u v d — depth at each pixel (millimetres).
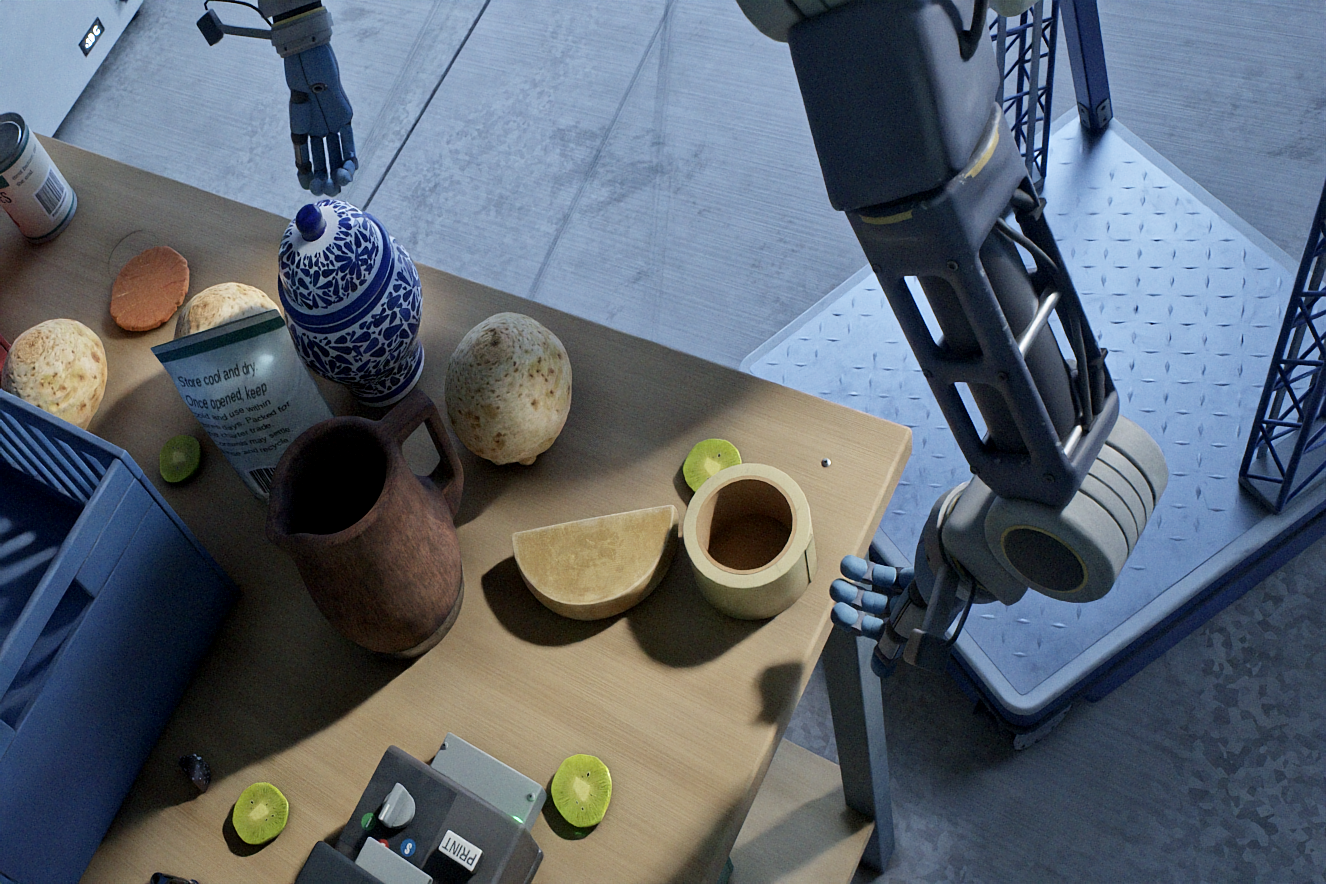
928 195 604
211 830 1123
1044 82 2146
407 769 1007
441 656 1110
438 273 1297
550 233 2406
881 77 590
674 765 994
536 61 2611
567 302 2323
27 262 1550
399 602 1040
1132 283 1746
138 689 1135
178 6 3150
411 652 1106
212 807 1132
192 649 1179
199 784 1133
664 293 2253
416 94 2702
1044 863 1656
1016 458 688
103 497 1037
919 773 1759
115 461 1042
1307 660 1642
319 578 1025
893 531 1724
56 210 1532
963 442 702
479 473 1176
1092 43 1732
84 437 1066
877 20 581
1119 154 1834
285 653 1172
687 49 2473
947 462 1737
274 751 1133
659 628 1046
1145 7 2135
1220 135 1989
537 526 1129
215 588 1181
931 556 803
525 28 2663
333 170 1371
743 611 1011
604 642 1059
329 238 1114
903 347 1833
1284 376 1414
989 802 1711
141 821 1153
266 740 1140
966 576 782
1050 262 645
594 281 2321
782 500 1012
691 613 1041
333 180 1342
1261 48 2025
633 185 2381
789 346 1902
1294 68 1990
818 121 620
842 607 934
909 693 1809
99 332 1449
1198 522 1584
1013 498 707
